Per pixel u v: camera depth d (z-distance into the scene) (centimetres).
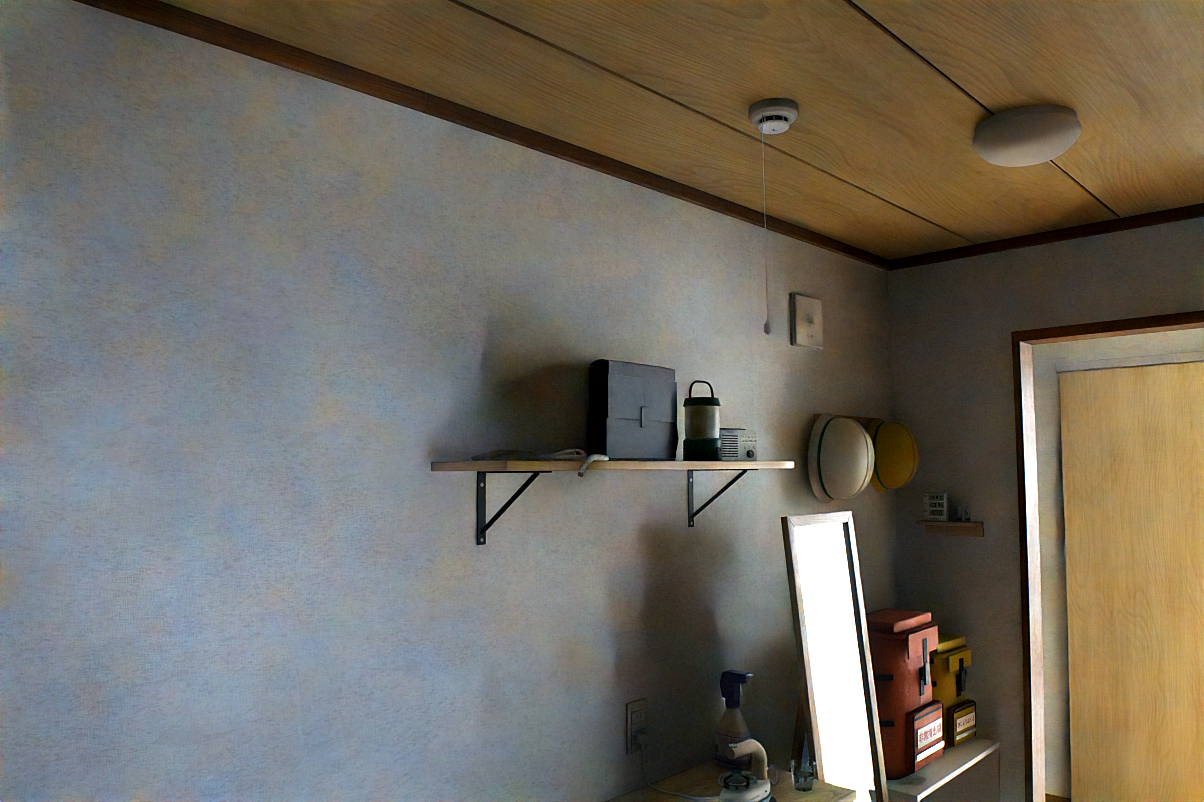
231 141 143.4
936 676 268.3
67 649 121.6
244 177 144.7
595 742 196.0
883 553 300.2
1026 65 159.0
